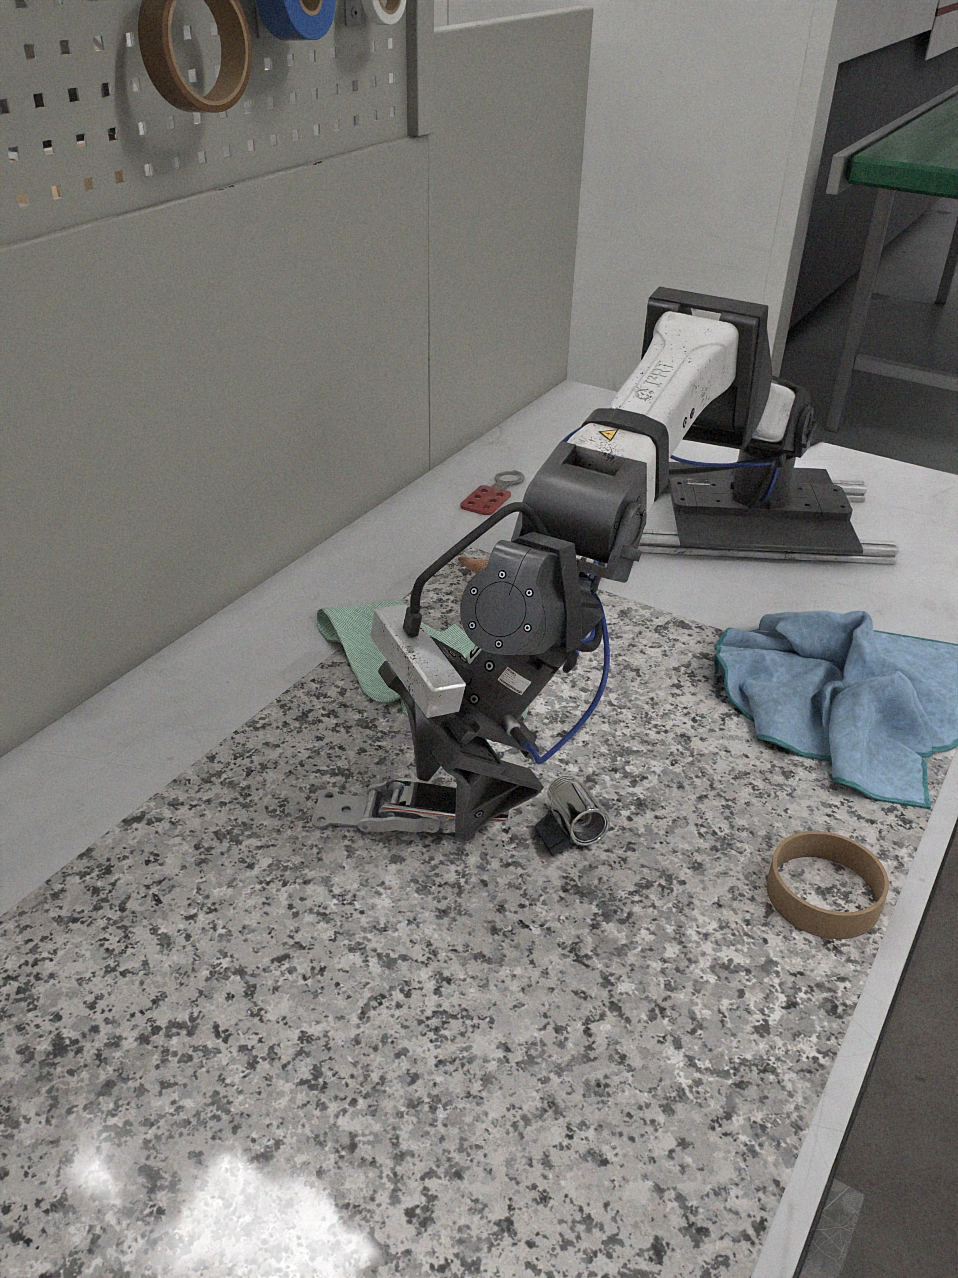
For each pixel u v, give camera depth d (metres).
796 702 0.954
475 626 0.691
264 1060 0.680
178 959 0.741
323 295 1.073
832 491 1.257
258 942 0.754
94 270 0.830
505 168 1.285
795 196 2.509
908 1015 1.604
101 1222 0.596
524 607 0.677
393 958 0.746
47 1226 0.594
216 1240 0.590
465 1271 0.580
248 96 0.915
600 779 0.899
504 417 1.485
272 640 1.051
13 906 0.775
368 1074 0.674
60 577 0.899
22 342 0.796
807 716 0.962
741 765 0.917
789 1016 0.715
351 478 1.216
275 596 1.115
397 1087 0.667
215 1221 0.598
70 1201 0.605
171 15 0.766
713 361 0.833
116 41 0.790
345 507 1.225
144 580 0.985
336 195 1.042
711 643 1.063
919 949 1.704
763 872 0.819
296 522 1.154
